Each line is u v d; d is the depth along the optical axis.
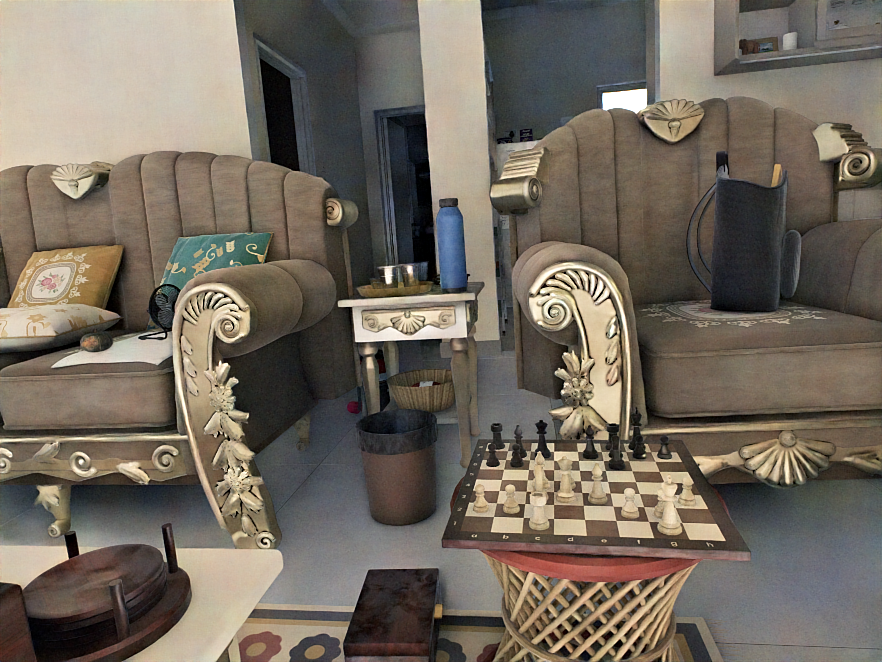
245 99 3.453
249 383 1.610
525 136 5.554
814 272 1.546
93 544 1.485
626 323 1.140
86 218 2.162
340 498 1.651
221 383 1.321
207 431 1.339
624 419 1.175
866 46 2.699
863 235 1.409
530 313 1.163
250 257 1.901
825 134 1.643
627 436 1.179
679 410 1.188
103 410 1.405
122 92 3.552
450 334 1.724
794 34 2.754
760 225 1.329
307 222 1.938
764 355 1.156
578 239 1.793
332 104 5.071
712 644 0.972
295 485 1.765
